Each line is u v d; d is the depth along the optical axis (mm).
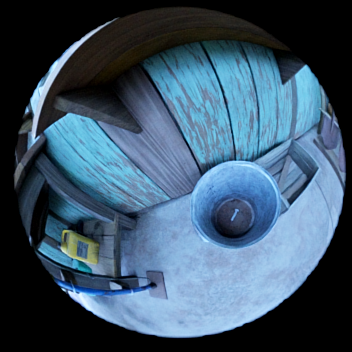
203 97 260
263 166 443
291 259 128
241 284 200
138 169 427
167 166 440
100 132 277
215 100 268
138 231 630
